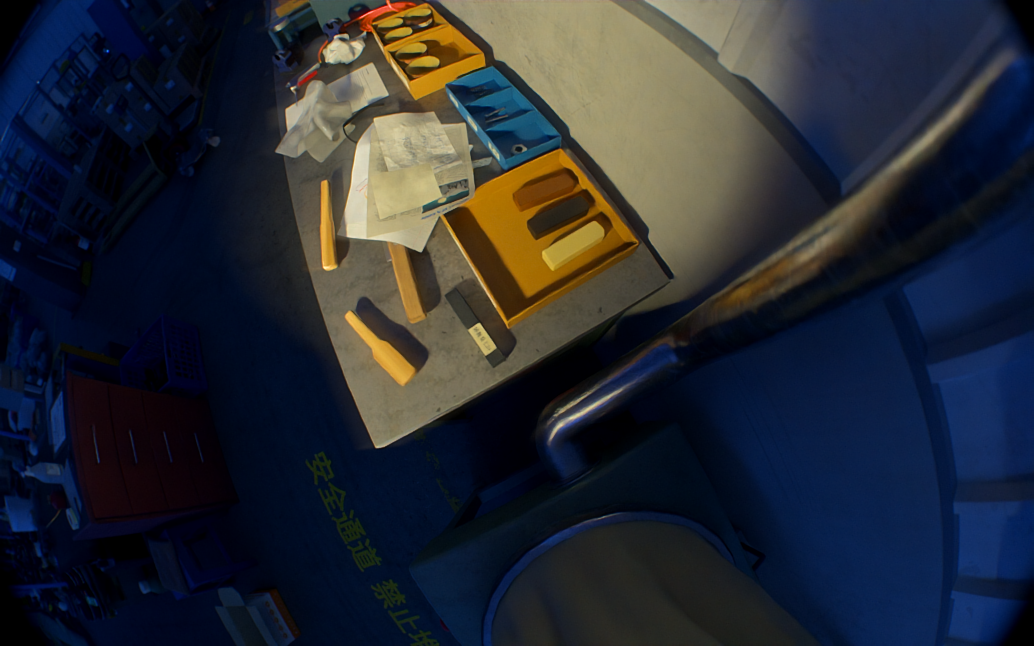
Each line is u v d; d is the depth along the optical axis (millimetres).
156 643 813
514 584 470
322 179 690
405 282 582
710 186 422
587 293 608
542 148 654
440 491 1300
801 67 211
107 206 1713
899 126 148
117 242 1731
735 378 580
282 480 1296
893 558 246
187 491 945
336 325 600
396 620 1132
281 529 1230
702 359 481
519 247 628
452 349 586
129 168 2012
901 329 219
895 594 224
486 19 684
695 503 554
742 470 681
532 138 696
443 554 542
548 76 628
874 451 290
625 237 618
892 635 199
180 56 1743
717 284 516
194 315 1515
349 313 575
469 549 542
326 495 1285
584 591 358
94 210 1591
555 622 374
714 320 403
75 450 437
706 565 356
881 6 90
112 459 612
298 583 1158
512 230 637
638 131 496
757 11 199
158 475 825
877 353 261
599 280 614
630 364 575
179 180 1829
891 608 225
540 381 1411
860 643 291
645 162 527
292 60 796
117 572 640
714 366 635
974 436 133
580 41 470
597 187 665
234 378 1420
